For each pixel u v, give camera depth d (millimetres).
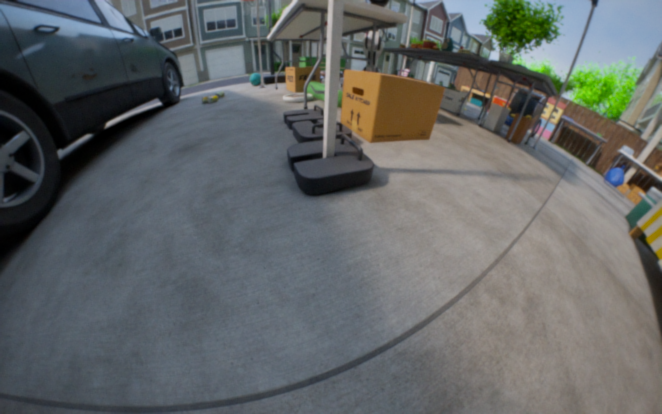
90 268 243
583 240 368
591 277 250
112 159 710
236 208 437
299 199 472
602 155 1643
